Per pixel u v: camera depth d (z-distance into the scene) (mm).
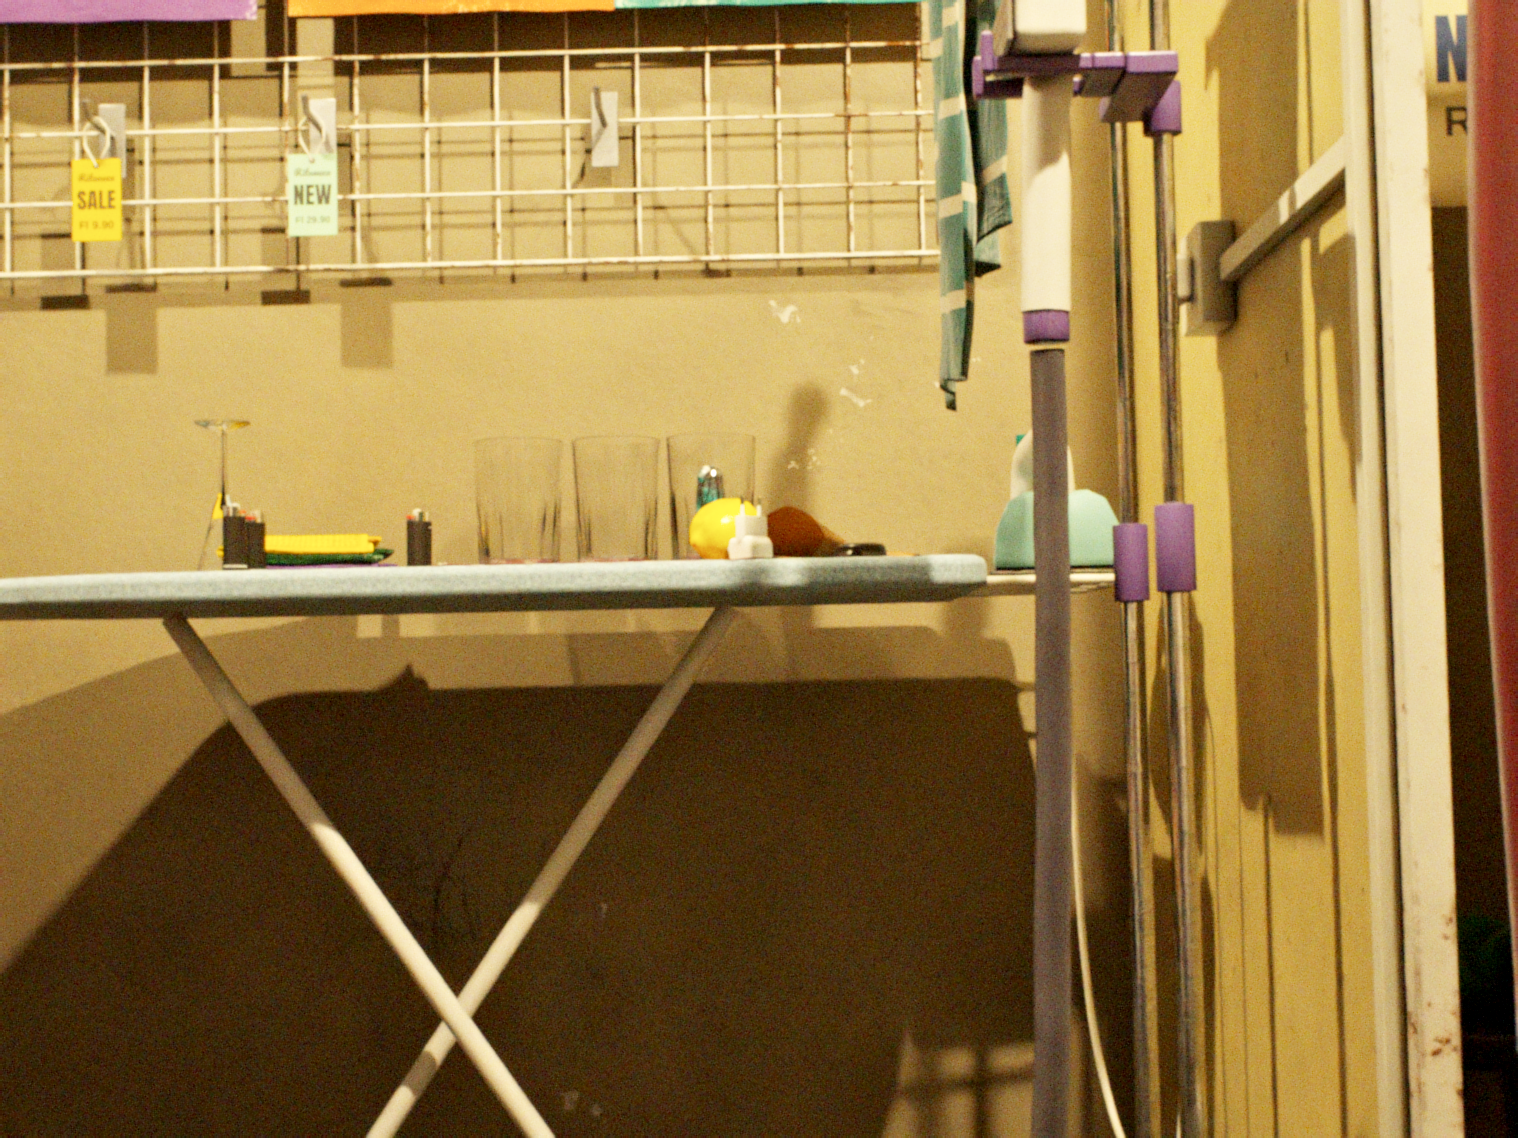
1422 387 1313
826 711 2319
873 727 2318
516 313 2344
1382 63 1326
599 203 2348
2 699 2332
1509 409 1342
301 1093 2308
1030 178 1439
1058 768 1413
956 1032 2301
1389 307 1322
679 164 2349
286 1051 2310
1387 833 1338
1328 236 1481
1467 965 1982
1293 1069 1644
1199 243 1793
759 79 2352
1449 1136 1292
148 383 2346
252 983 2314
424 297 2346
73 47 2364
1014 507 1952
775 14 2338
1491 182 1356
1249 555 1761
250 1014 2312
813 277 2341
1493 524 1346
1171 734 1511
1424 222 1318
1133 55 1418
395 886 2317
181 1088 2310
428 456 2338
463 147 2353
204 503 2339
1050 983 1400
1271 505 1676
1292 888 1634
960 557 1904
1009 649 2320
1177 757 1507
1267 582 1697
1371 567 1346
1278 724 1669
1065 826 1411
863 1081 2300
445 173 2352
